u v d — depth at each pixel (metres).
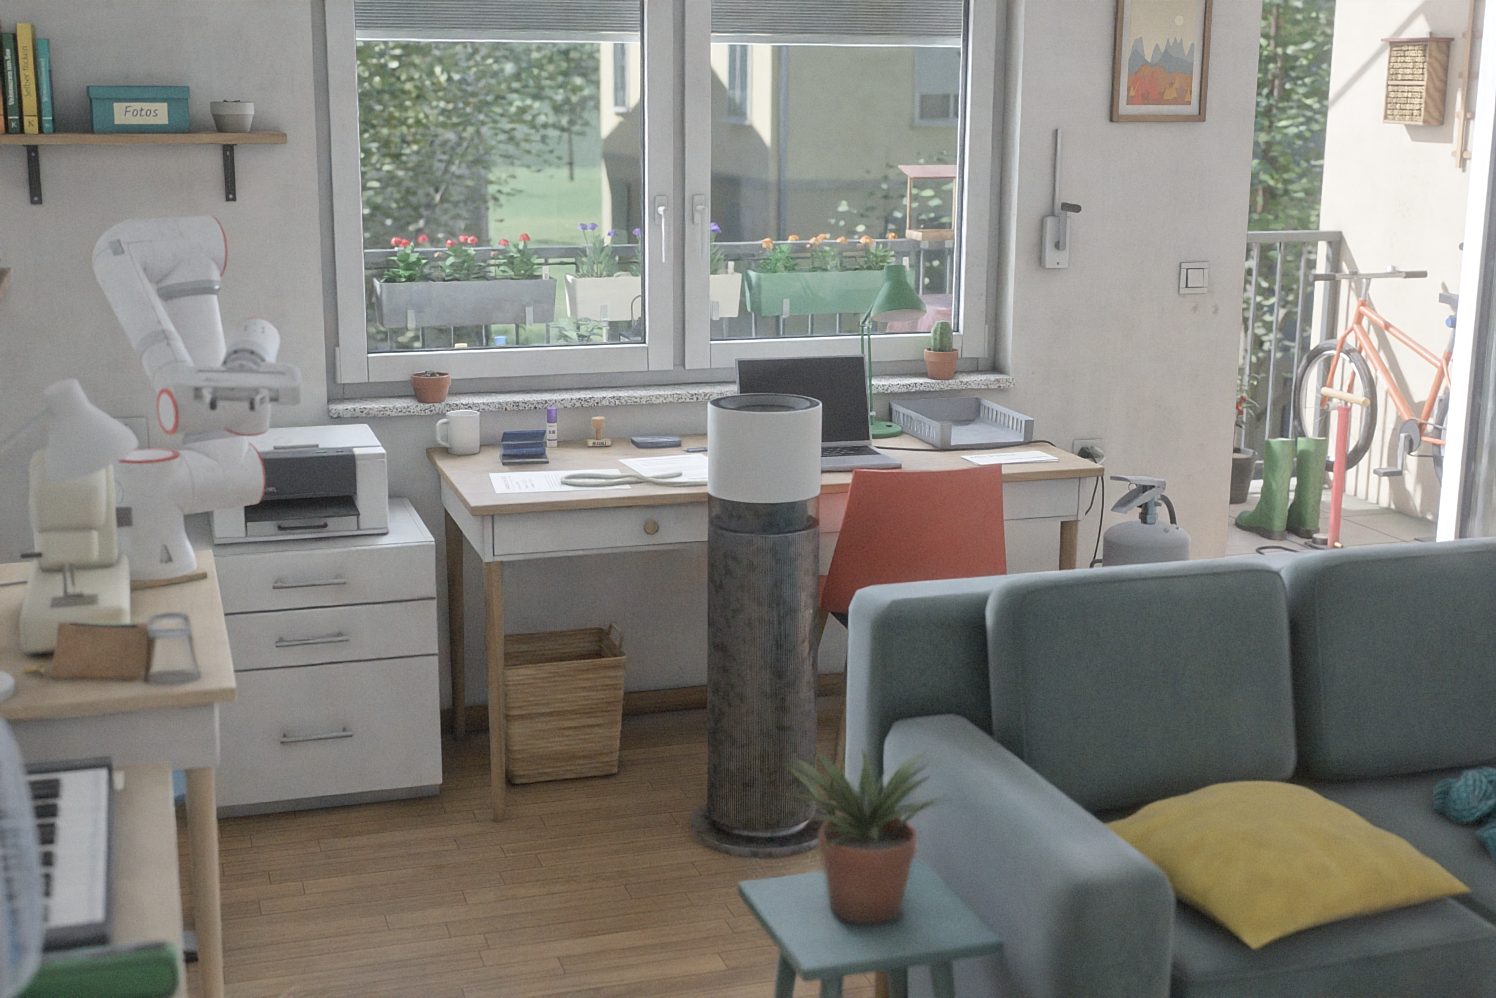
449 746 4.679
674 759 4.602
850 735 3.270
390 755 4.239
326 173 4.500
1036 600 3.044
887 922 2.702
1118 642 3.077
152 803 2.568
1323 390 6.644
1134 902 2.501
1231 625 3.141
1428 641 3.257
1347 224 7.490
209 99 4.290
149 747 2.818
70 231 4.260
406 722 4.234
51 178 4.225
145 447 4.403
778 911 2.735
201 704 2.828
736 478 3.900
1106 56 4.939
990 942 2.645
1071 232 5.017
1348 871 2.711
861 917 2.691
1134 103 4.984
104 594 3.018
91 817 2.385
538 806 4.301
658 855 4.037
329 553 4.099
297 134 4.365
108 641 2.851
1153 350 5.168
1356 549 3.279
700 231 4.733
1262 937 2.611
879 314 4.596
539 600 4.785
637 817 4.242
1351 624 3.208
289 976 3.486
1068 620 3.050
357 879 3.906
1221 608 3.134
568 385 4.792
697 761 4.589
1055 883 2.554
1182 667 3.113
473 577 4.720
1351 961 2.650
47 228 4.244
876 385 4.903
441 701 4.764
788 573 3.942
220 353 3.445
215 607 3.219
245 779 4.150
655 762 4.581
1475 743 3.286
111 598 2.996
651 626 4.893
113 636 2.855
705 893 3.851
